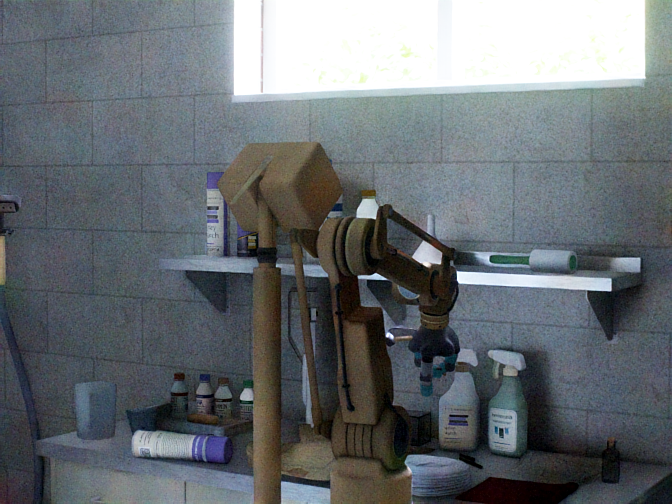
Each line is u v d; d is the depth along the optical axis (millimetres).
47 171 3879
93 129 3766
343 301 2117
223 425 3315
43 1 3862
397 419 2172
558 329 2979
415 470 2576
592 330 2932
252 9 3532
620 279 2724
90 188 3782
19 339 3978
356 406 2156
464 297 3112
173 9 3580
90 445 3058
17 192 3956
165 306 3639
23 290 3958
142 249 3678
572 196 2947
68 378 3866
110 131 3729
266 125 3418
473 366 3106
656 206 2836
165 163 3618
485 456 2954
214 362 3549
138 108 3666
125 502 2995
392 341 2512
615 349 2903
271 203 2202
